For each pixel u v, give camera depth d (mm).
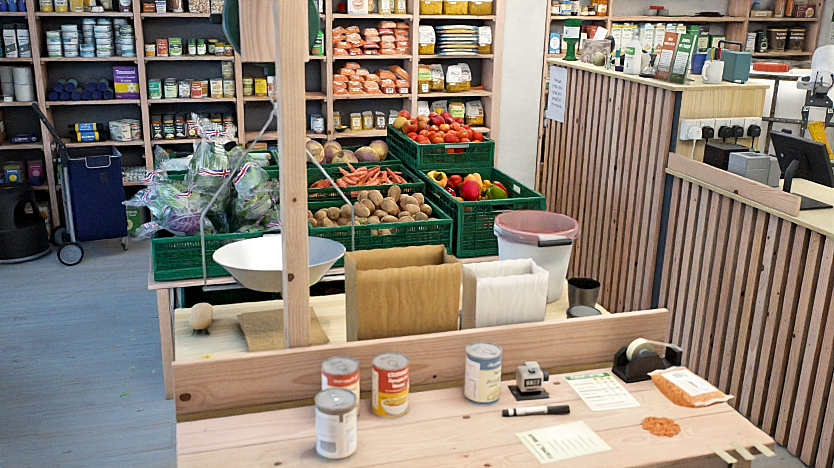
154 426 2994
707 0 6049
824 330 2727
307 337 1609
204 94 5064
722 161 3241
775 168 3140
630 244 3858
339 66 5398
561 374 1753
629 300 3881
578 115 4253
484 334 1704
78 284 4350
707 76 3495
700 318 3346
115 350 3594
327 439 1405
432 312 1689
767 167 3128
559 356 1777
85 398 3182
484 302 1720
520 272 1831
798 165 2902
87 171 4561
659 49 5803
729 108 3499
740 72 3549
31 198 4684
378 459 1429
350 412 1401
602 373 1759
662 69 3585
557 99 4467
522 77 5567
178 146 5254
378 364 1552
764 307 2974
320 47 5119
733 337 3153
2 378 3326
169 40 4863
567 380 1725
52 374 3367
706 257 3279
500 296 1725
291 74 1445
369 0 5190
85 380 3323
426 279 1661
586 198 4229
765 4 6202
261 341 1841
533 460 1435
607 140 3979
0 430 2947
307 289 1578
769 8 6104
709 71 3483
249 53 1653
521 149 5729
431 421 1556
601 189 4069
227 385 1571
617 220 3955
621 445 1487
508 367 1747
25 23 4789
